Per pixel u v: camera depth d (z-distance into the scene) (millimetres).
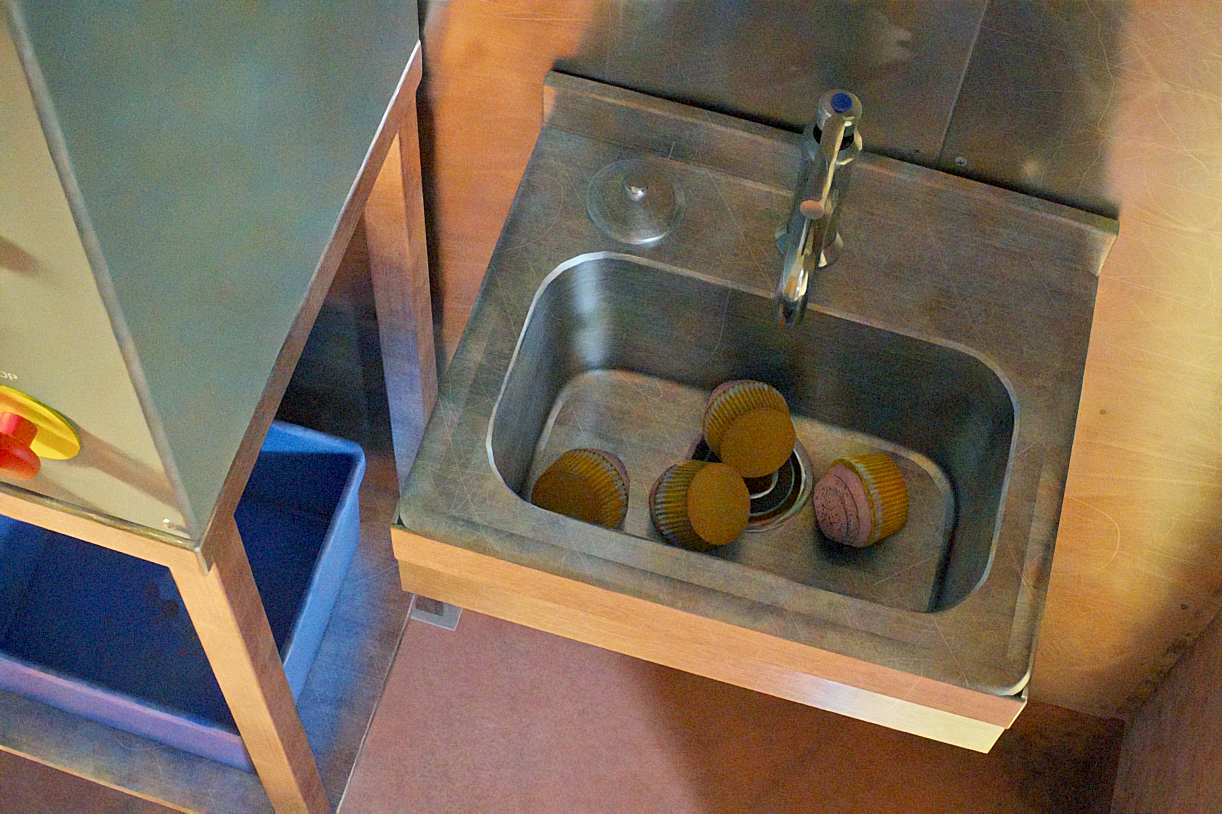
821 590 1071
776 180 1207
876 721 1131
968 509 1200
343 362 1636
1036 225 1167
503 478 1166
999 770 1909
